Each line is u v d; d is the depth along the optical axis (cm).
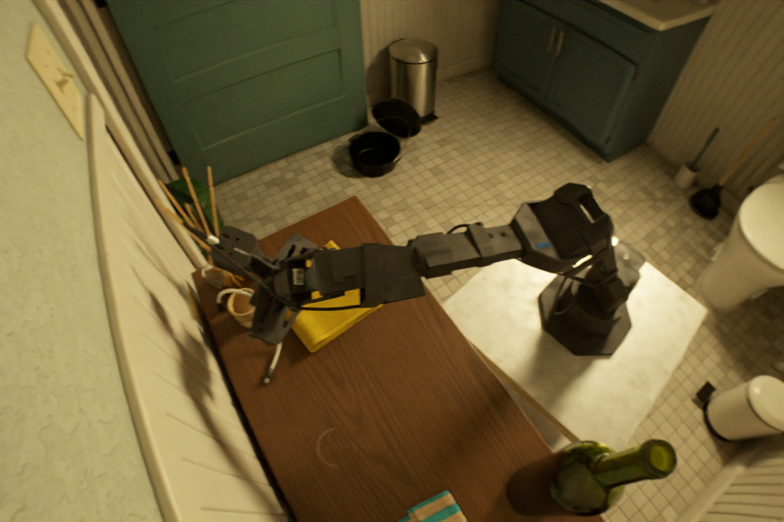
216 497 32.5
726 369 135.4
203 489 30.9
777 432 102.7
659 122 199.3
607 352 77.3
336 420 57.9
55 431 16.8
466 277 167.1
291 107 192.4
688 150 190.2
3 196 21.2
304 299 48.1
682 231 175.7
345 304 67.8
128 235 48.2
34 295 20.6
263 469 55.3
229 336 66.2
